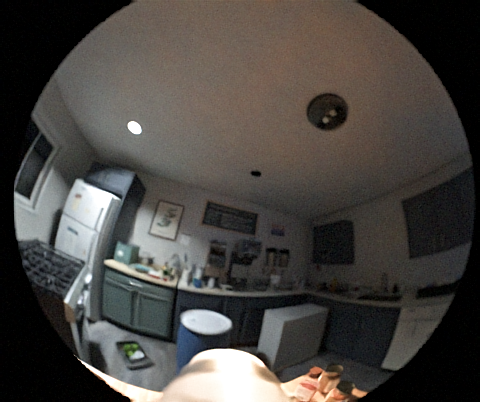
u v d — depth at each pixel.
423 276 0.579
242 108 0.924
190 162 1.697
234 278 1.889
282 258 2.329
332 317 1.197
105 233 1.072
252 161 1.530
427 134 0.446
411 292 0.625
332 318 1.188
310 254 2.757
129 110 0.896
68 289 0.233
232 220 2.396
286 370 0.720
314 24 0.261
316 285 2.200
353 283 1.576
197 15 0.263
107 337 0.503
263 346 1.013
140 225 1.804
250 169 1.681
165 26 0.286
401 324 0.380
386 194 1.474
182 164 1.759
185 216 2.139
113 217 1.219
